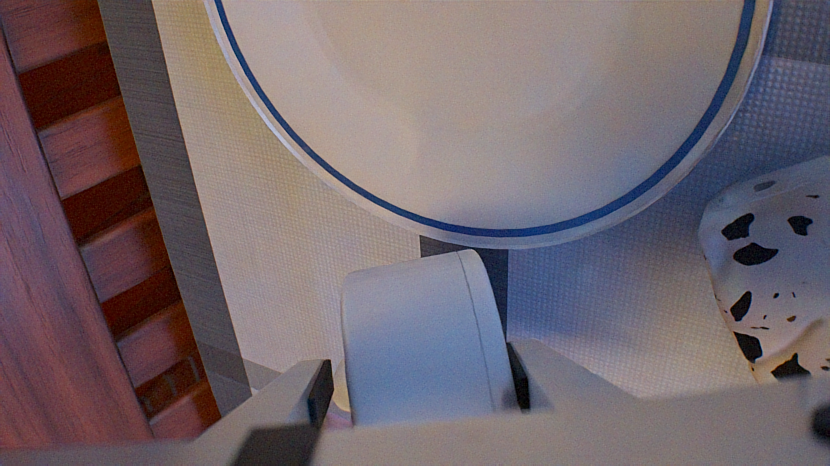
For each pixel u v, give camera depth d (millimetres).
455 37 230
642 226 240
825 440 55
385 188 270
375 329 176
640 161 214
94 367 434
